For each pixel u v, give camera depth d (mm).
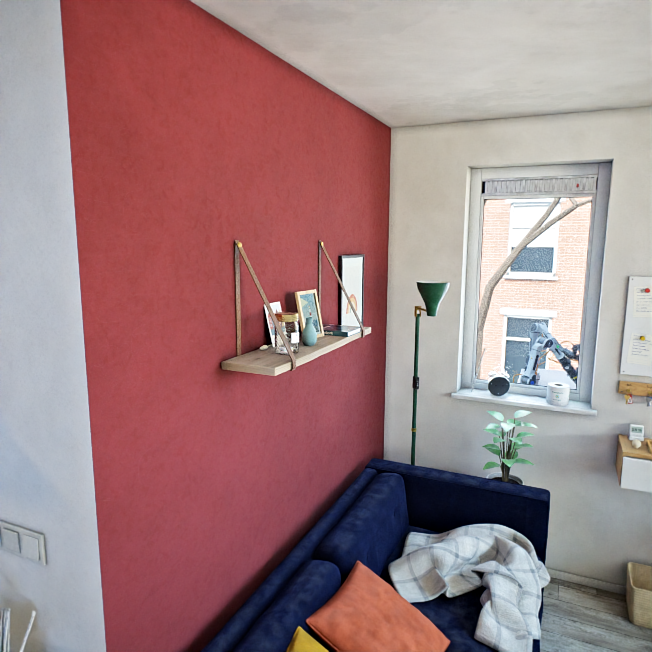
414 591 2077
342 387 2511
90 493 1199
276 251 1853
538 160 2618
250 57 1624
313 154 2060
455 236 2836
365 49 1700
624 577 2738
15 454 1290
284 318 1667
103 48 1125
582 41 1622
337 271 2357
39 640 1362
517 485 2476
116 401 1229
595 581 2790
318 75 1972
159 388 1359
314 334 1825
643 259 2496
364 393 2804
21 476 1293
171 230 1357
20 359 1230
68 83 1055
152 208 1290
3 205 1177
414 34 1574
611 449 2674
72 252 1111
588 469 2733
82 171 1099
